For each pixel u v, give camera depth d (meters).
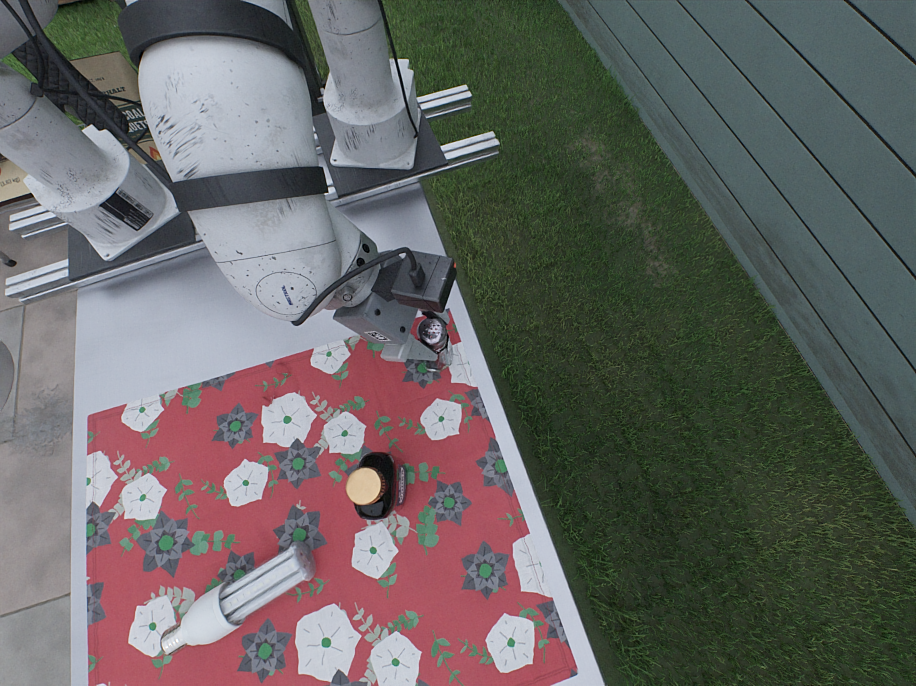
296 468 0.458
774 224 1.402
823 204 1.222
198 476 0.455
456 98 0.636
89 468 0.458
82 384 0.496
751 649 1.114
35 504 1.273
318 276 0.247
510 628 0.400
